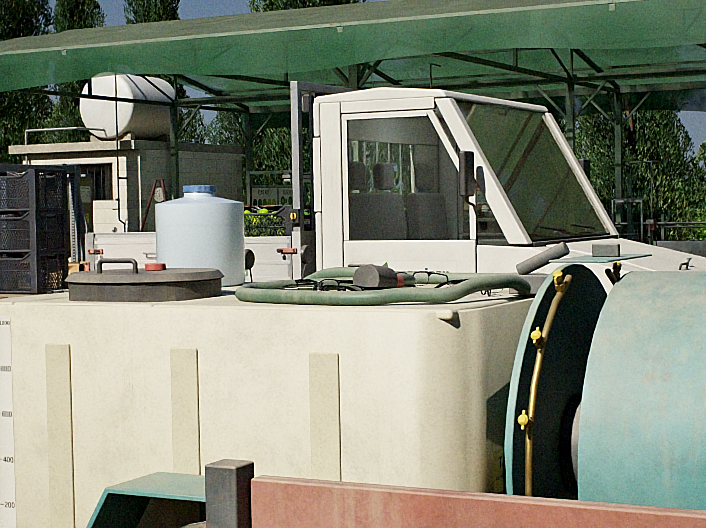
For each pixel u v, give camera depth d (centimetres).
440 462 329.2
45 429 378.0
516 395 327.1
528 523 169.7
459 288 344.4
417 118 989.8
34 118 2806.3
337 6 1602.2
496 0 1295.6
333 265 861.9
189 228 434.2
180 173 1983.7
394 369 330.0
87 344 370.4
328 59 1168.6
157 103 1912.4
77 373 372.3
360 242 852.8
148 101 1893.9
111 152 1918.1
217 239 435.8
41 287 1057.6
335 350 336.9
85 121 2008.4
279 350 343.9
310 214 895.0
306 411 341.2
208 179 2047.6
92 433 370.9
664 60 1740.6
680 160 2057.2
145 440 363.3
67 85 2610.3
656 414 313.2
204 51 1224.0
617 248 357.9
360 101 849.7
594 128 2129.6
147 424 362.7
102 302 375.6
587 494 318.6
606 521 165.3
